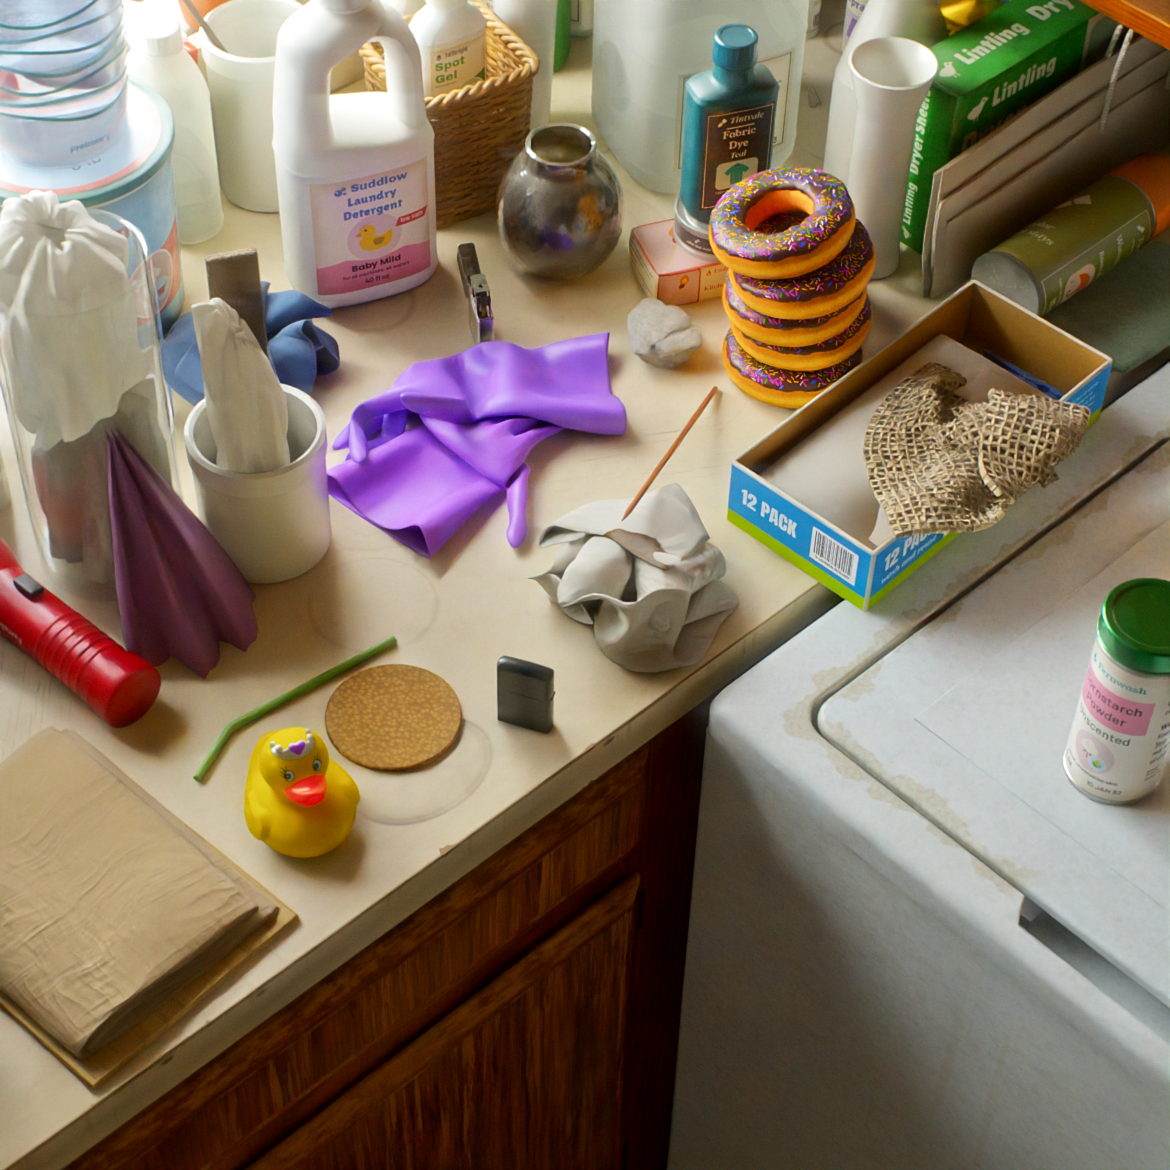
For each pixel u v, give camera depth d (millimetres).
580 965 1789
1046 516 1731
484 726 1595
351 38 1700
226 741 1581
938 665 1634
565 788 1592
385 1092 1680
